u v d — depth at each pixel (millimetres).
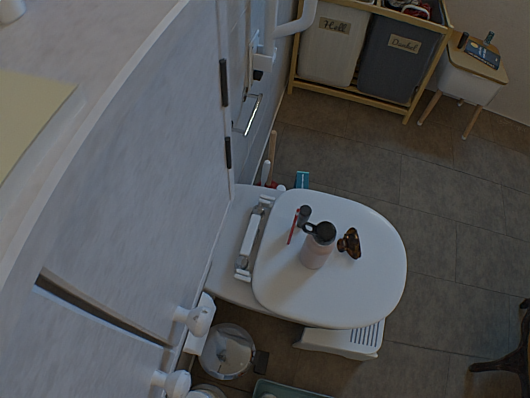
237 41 710
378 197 1488
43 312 93
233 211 983
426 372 1118
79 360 119
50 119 72
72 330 111
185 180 203
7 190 65
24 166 69
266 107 1367
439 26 1197
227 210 359
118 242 136
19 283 65
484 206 1484
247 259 876
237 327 982
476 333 1186
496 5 1297
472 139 1695
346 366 1136
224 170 299
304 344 1049
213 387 1081
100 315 174
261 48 872
